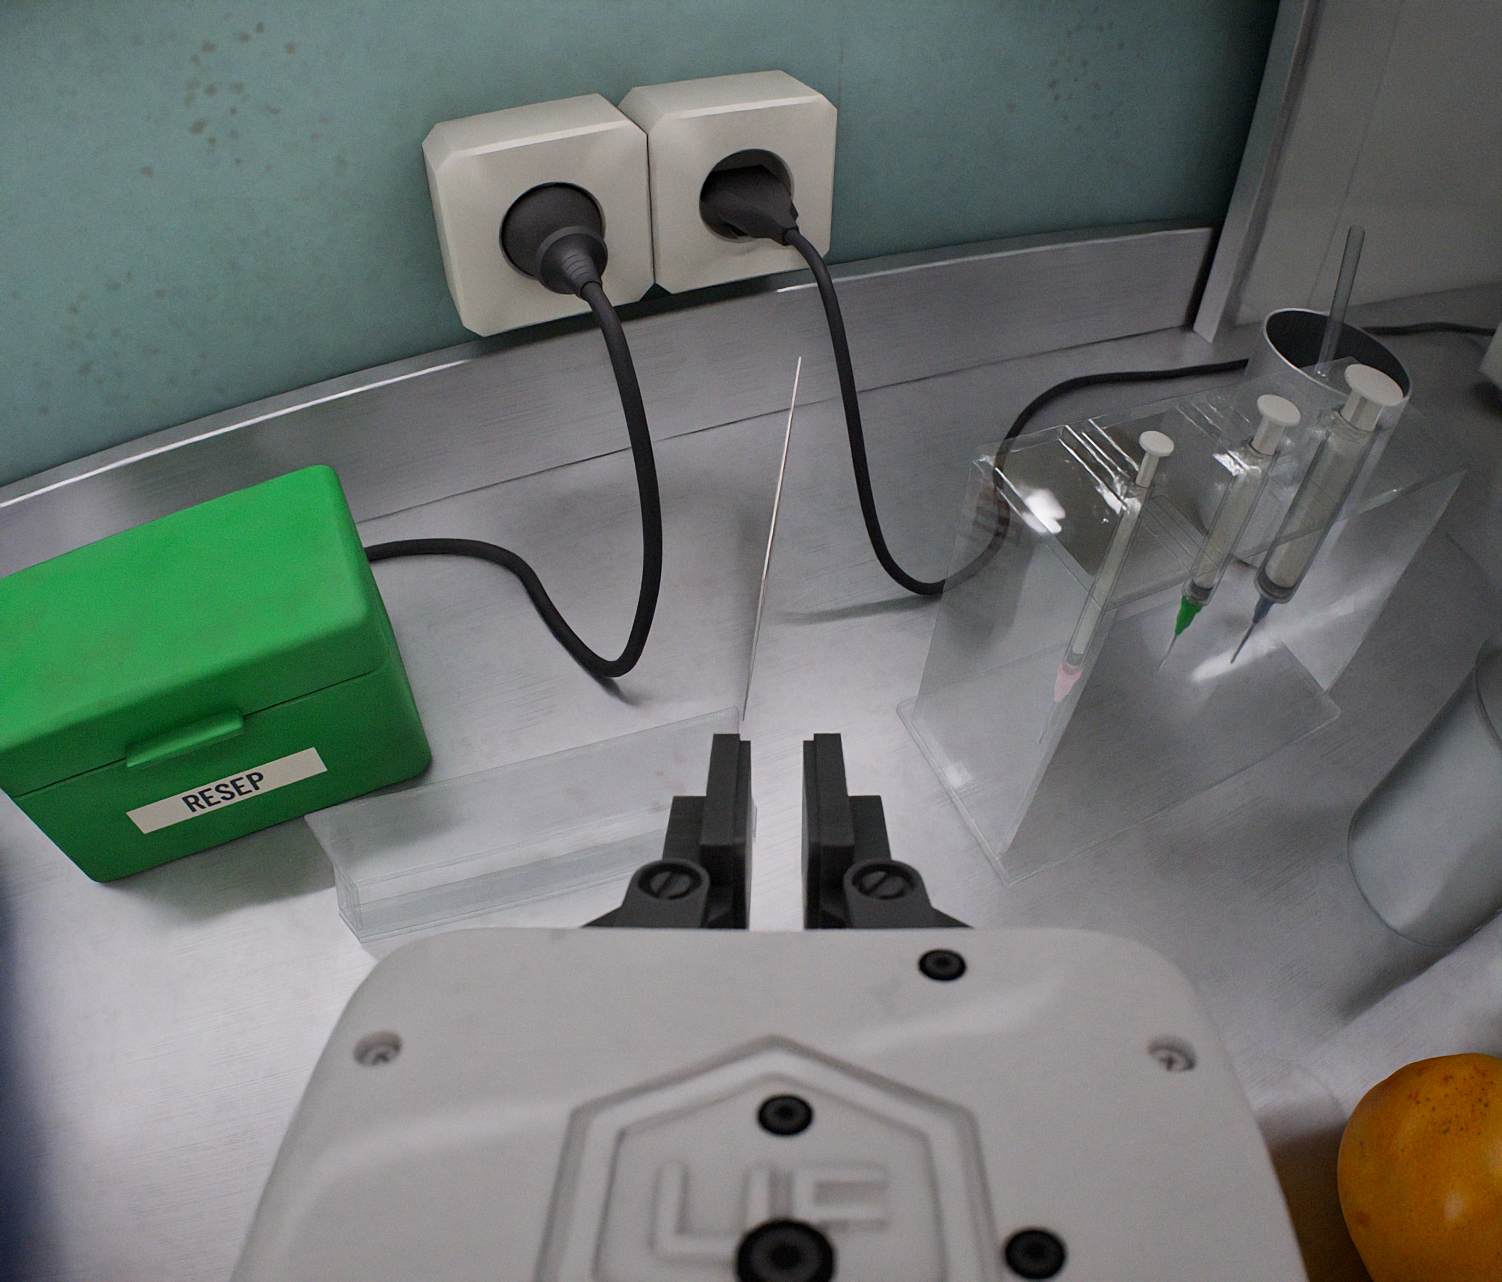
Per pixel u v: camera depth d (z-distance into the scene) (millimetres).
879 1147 79
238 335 359
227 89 289
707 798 159
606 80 342
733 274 384
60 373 334
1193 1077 83
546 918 301
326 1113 84
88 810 275
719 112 330
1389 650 366
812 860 148
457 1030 95
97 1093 253
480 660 374
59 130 270
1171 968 99
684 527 422
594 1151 79
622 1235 71
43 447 352
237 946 292
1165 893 299
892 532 418
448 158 308
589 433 443
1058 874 306
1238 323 542
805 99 338
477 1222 72
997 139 423
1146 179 470
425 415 403
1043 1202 71
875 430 466
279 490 315
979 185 439
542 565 408
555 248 316
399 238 359
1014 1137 78
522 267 344
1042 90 409
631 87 348
